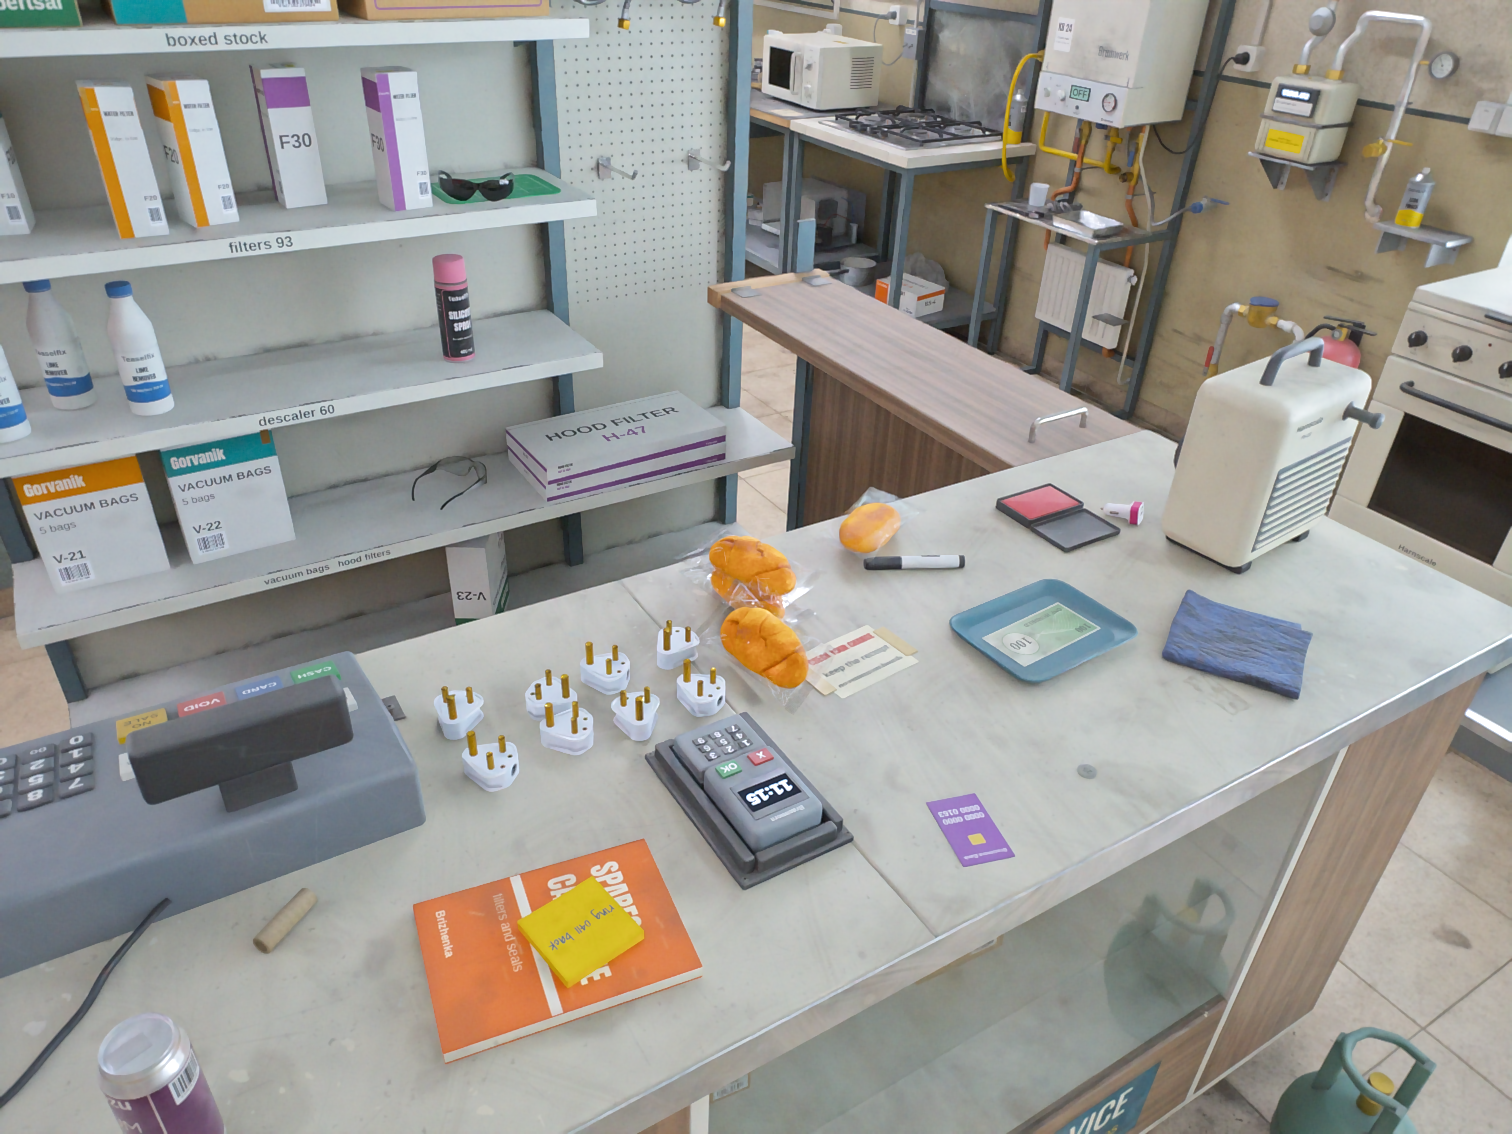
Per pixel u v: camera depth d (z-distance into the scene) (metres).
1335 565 1.475
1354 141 3.230
